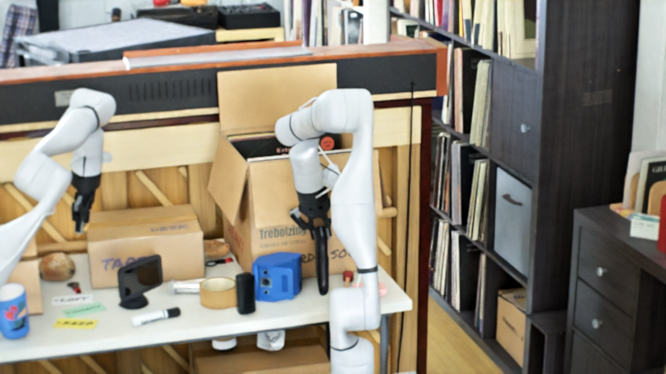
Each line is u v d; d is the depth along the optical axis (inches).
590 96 138.57
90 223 114.01
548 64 135.25
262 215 108.90
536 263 143.30
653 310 121.08
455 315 171.52
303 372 113.79
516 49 145.13
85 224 123.17
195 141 122.36
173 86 118.81
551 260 143.94
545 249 143.12
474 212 160.11
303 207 107.86
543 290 144.94
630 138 142.44
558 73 136.08
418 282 137.19
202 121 121.87
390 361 141.52
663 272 114.20
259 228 110.57
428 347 163.53
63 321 103.08
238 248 116.56
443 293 176.41
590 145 140.71
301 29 231.86
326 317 106.48
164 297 109.12
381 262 137.07
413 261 135.97
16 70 116.92
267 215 109.08
